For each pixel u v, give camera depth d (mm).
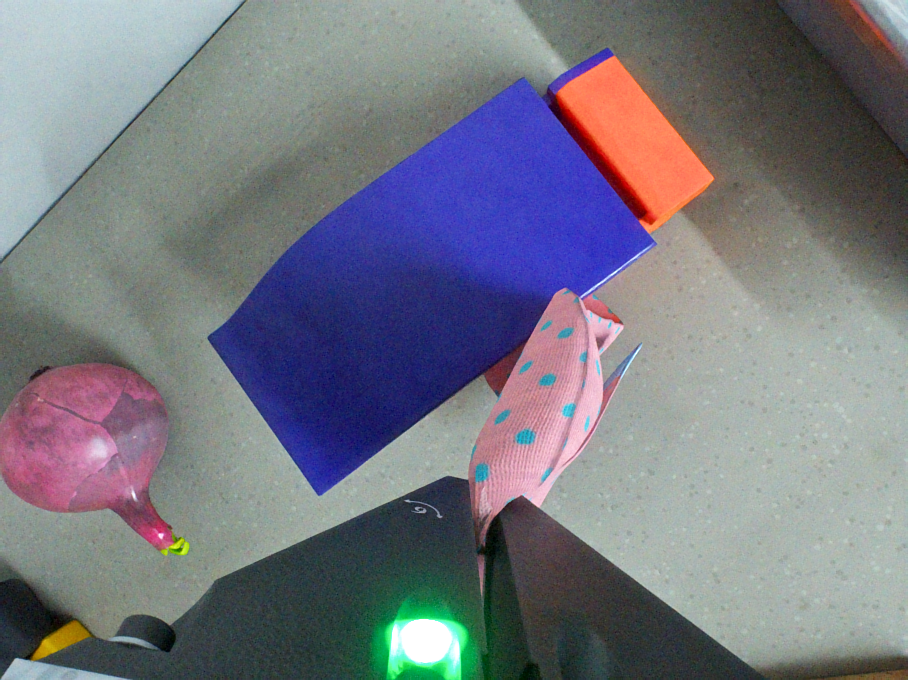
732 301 267
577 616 83
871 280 254
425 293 211
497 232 213
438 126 293
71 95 298
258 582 75
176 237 334
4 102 278
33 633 351
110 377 303
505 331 209
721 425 273
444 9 288
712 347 271
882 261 252
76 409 286
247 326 236
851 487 262
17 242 363
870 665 266
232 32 315
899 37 181
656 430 280
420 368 210
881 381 256
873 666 266
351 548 87
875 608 263
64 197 349
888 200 250
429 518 101
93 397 291
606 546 290
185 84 324
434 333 210
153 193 335
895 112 224
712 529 277
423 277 211
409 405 211
